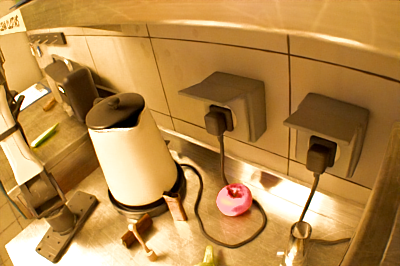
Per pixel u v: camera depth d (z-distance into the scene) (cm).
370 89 31.6
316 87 37.5
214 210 55.8
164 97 64.4
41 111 90.2
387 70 28.4
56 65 77.8
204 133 62.3
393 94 29.4
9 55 107.2
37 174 51.2
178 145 69.7
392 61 27.2
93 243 53.2
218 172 64.1
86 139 73.3
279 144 49.1
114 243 52.7
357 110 33.1
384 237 15.3
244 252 47.0
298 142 38.4
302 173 49.2
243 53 42.8
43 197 50.3
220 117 42.9
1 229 173.2
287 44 36.7
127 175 51.6
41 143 72.9
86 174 76.3
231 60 45.3
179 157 70.5
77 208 60.5
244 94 40.6
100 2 10.5
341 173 35.8
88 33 70.8
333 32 5.5
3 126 44.6
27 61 116.0
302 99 40.4
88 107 73.2
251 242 48.3
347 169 34.8
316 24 5.7
